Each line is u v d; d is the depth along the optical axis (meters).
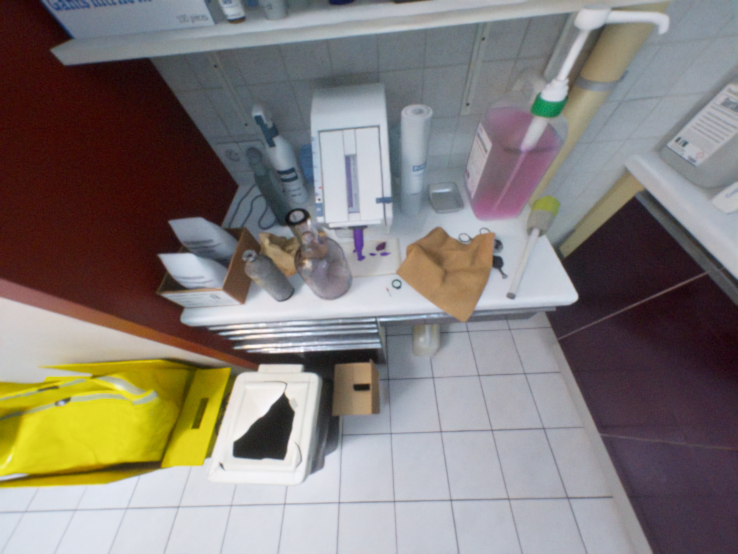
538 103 0.400
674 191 0.638
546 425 1.082
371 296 0.529
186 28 0.361
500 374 1.209
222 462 0.653
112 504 1.039
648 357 0.739
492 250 0.520
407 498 0.982
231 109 0.590
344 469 1.047
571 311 1.039
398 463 1.045
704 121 0.600
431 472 1.021
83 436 0.632
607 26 0.455
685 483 0.666
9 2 0.315
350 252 0.598
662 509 0.729
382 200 0.449
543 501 0.950
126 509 1.028
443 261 0.539
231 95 0.555
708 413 0.607
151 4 0.340
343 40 0.488
